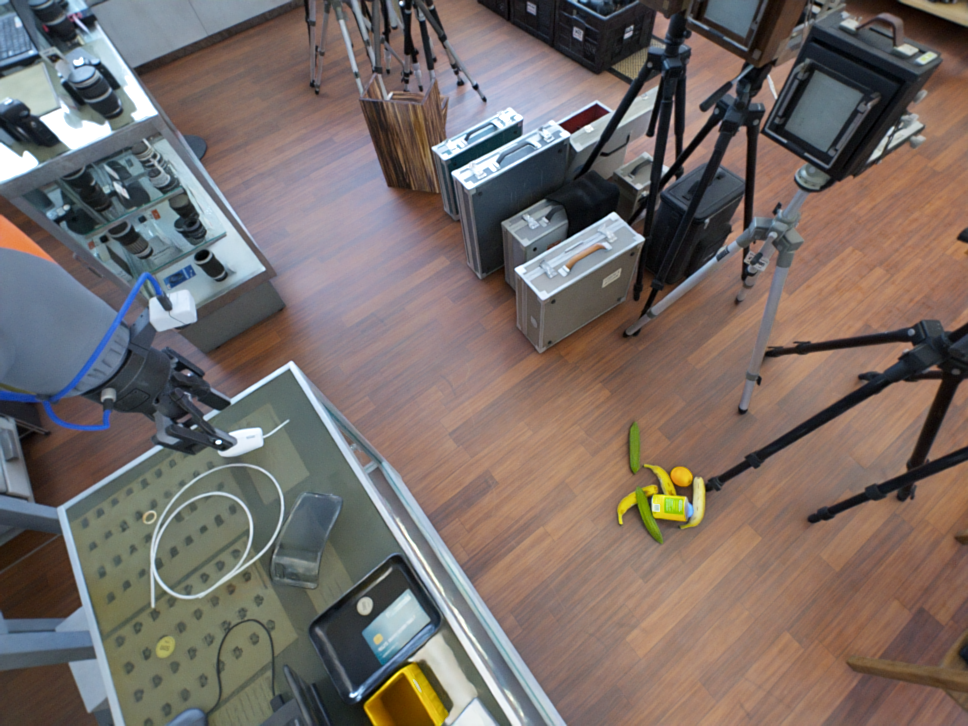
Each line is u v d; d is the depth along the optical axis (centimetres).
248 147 268.1
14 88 141.8
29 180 124.5
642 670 138.0
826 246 205.8
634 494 158.4
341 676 63.8
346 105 280.4
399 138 215.2
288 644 67.0
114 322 39.5
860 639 137.8
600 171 226.6
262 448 81.6
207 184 153.0
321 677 64.8
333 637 66.4
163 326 45.5
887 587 143.5
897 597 142.1
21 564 165.8
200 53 320.6
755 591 145.5
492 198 175.6
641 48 282.6
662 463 166.2
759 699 132.9
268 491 77.9
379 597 68.4
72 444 186.7
